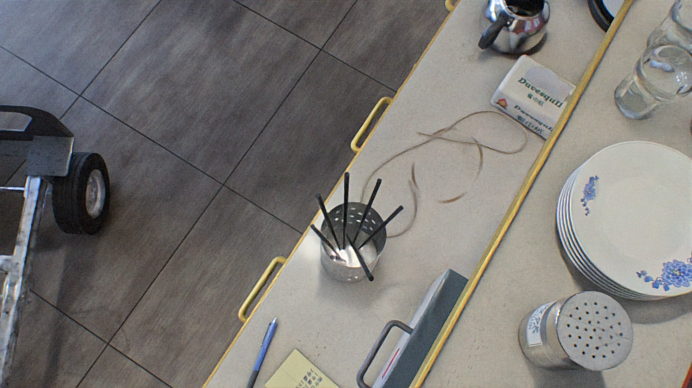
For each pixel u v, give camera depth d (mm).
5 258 1579
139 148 1970
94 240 1874
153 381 1751
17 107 1503
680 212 567
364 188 1046
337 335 972
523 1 1150
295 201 1926
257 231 1893
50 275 1838
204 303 1822
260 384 947
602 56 660
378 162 1065
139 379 1751
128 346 1779
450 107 1101
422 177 1058
